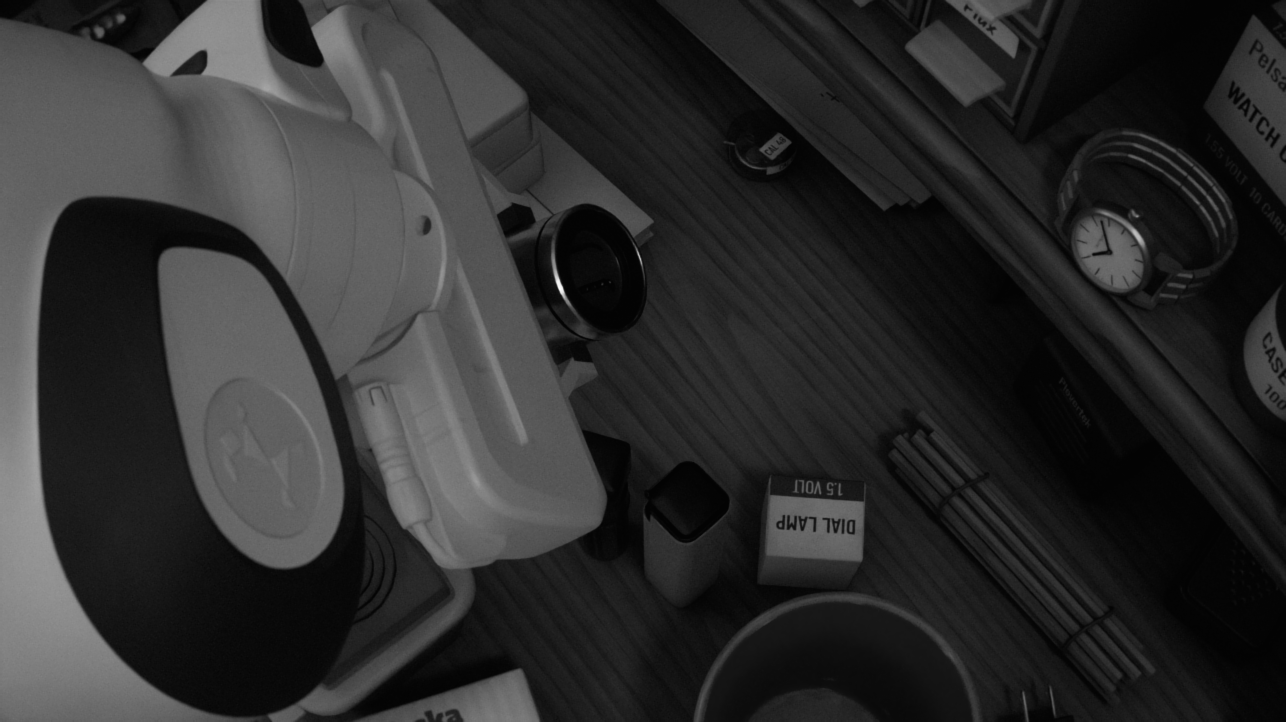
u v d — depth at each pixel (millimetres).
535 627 551
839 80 475
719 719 474
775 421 594
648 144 663
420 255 394
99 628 212
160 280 238
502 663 544
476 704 494
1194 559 539
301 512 248
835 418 595
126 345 225
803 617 465
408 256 397
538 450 406
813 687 530
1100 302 413
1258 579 533
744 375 605
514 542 402
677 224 642
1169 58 461
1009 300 622
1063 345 547
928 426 568
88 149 252
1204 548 540
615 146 663
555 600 557
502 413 403
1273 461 386
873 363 607
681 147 662
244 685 231
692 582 522
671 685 539
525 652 546
